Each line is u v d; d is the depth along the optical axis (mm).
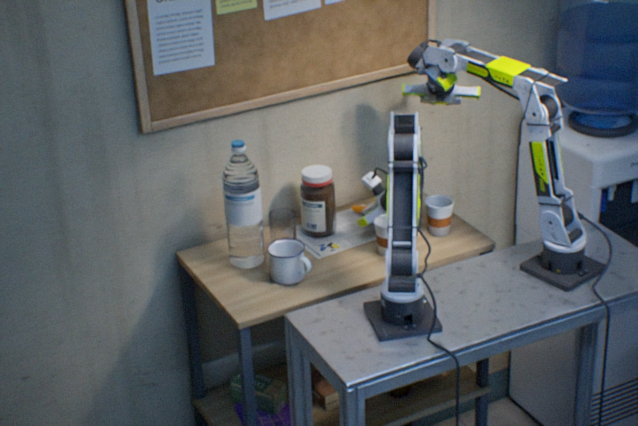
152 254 2867
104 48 2588
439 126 3134
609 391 3399
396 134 2564
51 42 2527
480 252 2866
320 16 2800
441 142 3160
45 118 2591
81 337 2869
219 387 3122
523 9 3106
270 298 2682
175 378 3059
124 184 2750
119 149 2707
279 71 2808
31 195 2651
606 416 3440
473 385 3090
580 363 3084
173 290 2941
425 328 2503
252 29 2727
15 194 2632
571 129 3154
